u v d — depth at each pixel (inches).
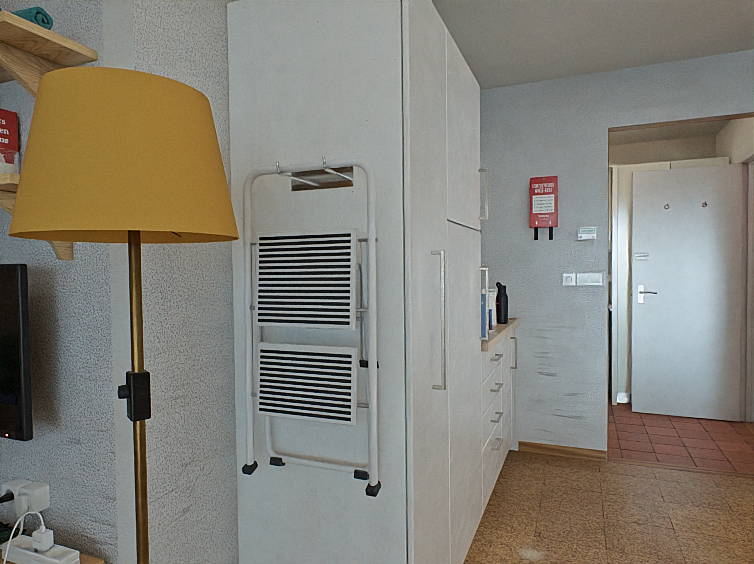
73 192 29.72
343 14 54.26
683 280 159.74
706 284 157.21
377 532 54.78
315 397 51.66
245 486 61.38
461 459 74.38
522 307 131.85
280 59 57.46
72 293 52.03
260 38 58.40
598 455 125.74
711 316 156.94
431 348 59.56
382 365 53.89
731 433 145.24
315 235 51.62
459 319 73.12
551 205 126.39
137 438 36.84
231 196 60.72
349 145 54.51
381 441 54.24
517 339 132.62
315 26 55.61
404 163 52.30
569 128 126.02
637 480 114.00
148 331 49.34
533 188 127.93
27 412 47.62
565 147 126.53
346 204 54.88
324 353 51.43
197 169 33.56
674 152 188.72
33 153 31.15
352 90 54.16
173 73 52.34
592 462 124.84
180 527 53.28
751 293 153.64
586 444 126.98
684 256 159.41
